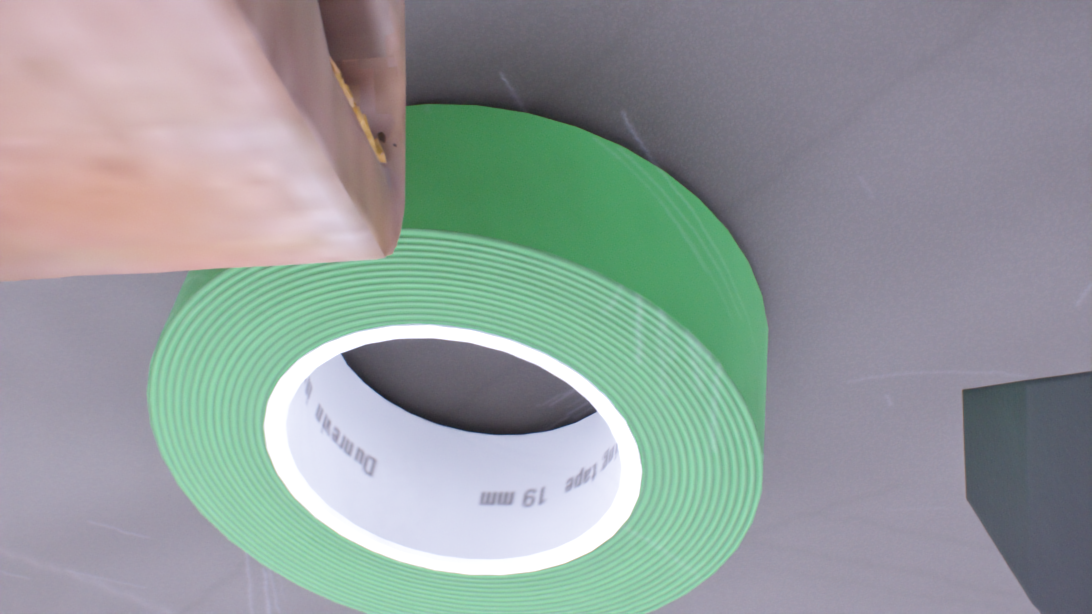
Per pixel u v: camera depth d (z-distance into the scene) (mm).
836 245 156
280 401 153
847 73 142
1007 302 158
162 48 66
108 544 209
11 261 91
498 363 175
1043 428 116
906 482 179
